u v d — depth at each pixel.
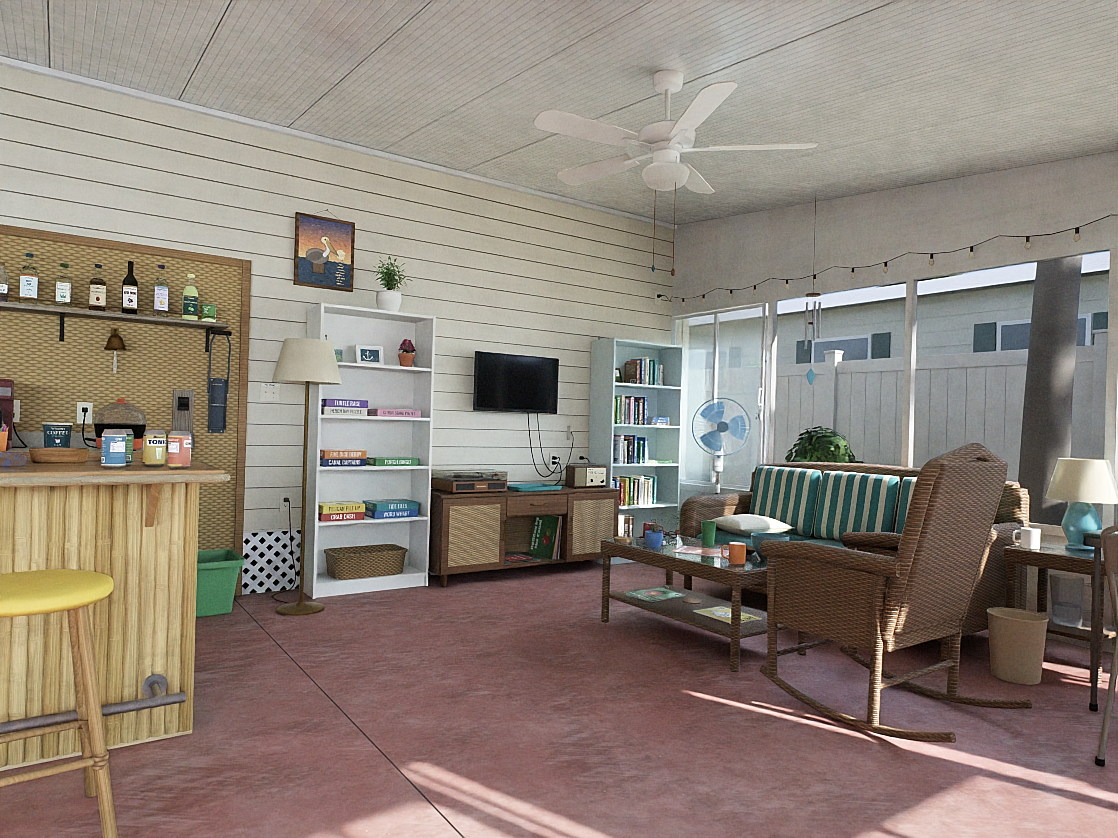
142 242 4.113
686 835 1.946
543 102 3.749
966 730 2.695
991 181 4.269
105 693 2.333
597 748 2.457
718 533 4.744
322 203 4.690
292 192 4.575
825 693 3.037
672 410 6.200
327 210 4.685
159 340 4.145
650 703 2.872
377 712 2.707
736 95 3.450
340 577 4.516
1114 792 2.251
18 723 2.063
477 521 4.863
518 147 4.549
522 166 4.960
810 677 3.230
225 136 4.346
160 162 4.155
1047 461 4.778
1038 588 3.759
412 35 3.094
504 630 3.829
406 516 4.766
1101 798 2.211
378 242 4.905
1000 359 5.843
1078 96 3.163
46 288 3.839
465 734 2.537
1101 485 3.411
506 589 4.780
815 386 7.268
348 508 4.544
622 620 4.094
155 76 3.820
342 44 3.239
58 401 3.877
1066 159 3.955
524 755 2.389
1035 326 4.893
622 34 2.933
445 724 2.617
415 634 3.712
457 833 1.924
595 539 5.441
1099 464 3.435
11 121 3.767
